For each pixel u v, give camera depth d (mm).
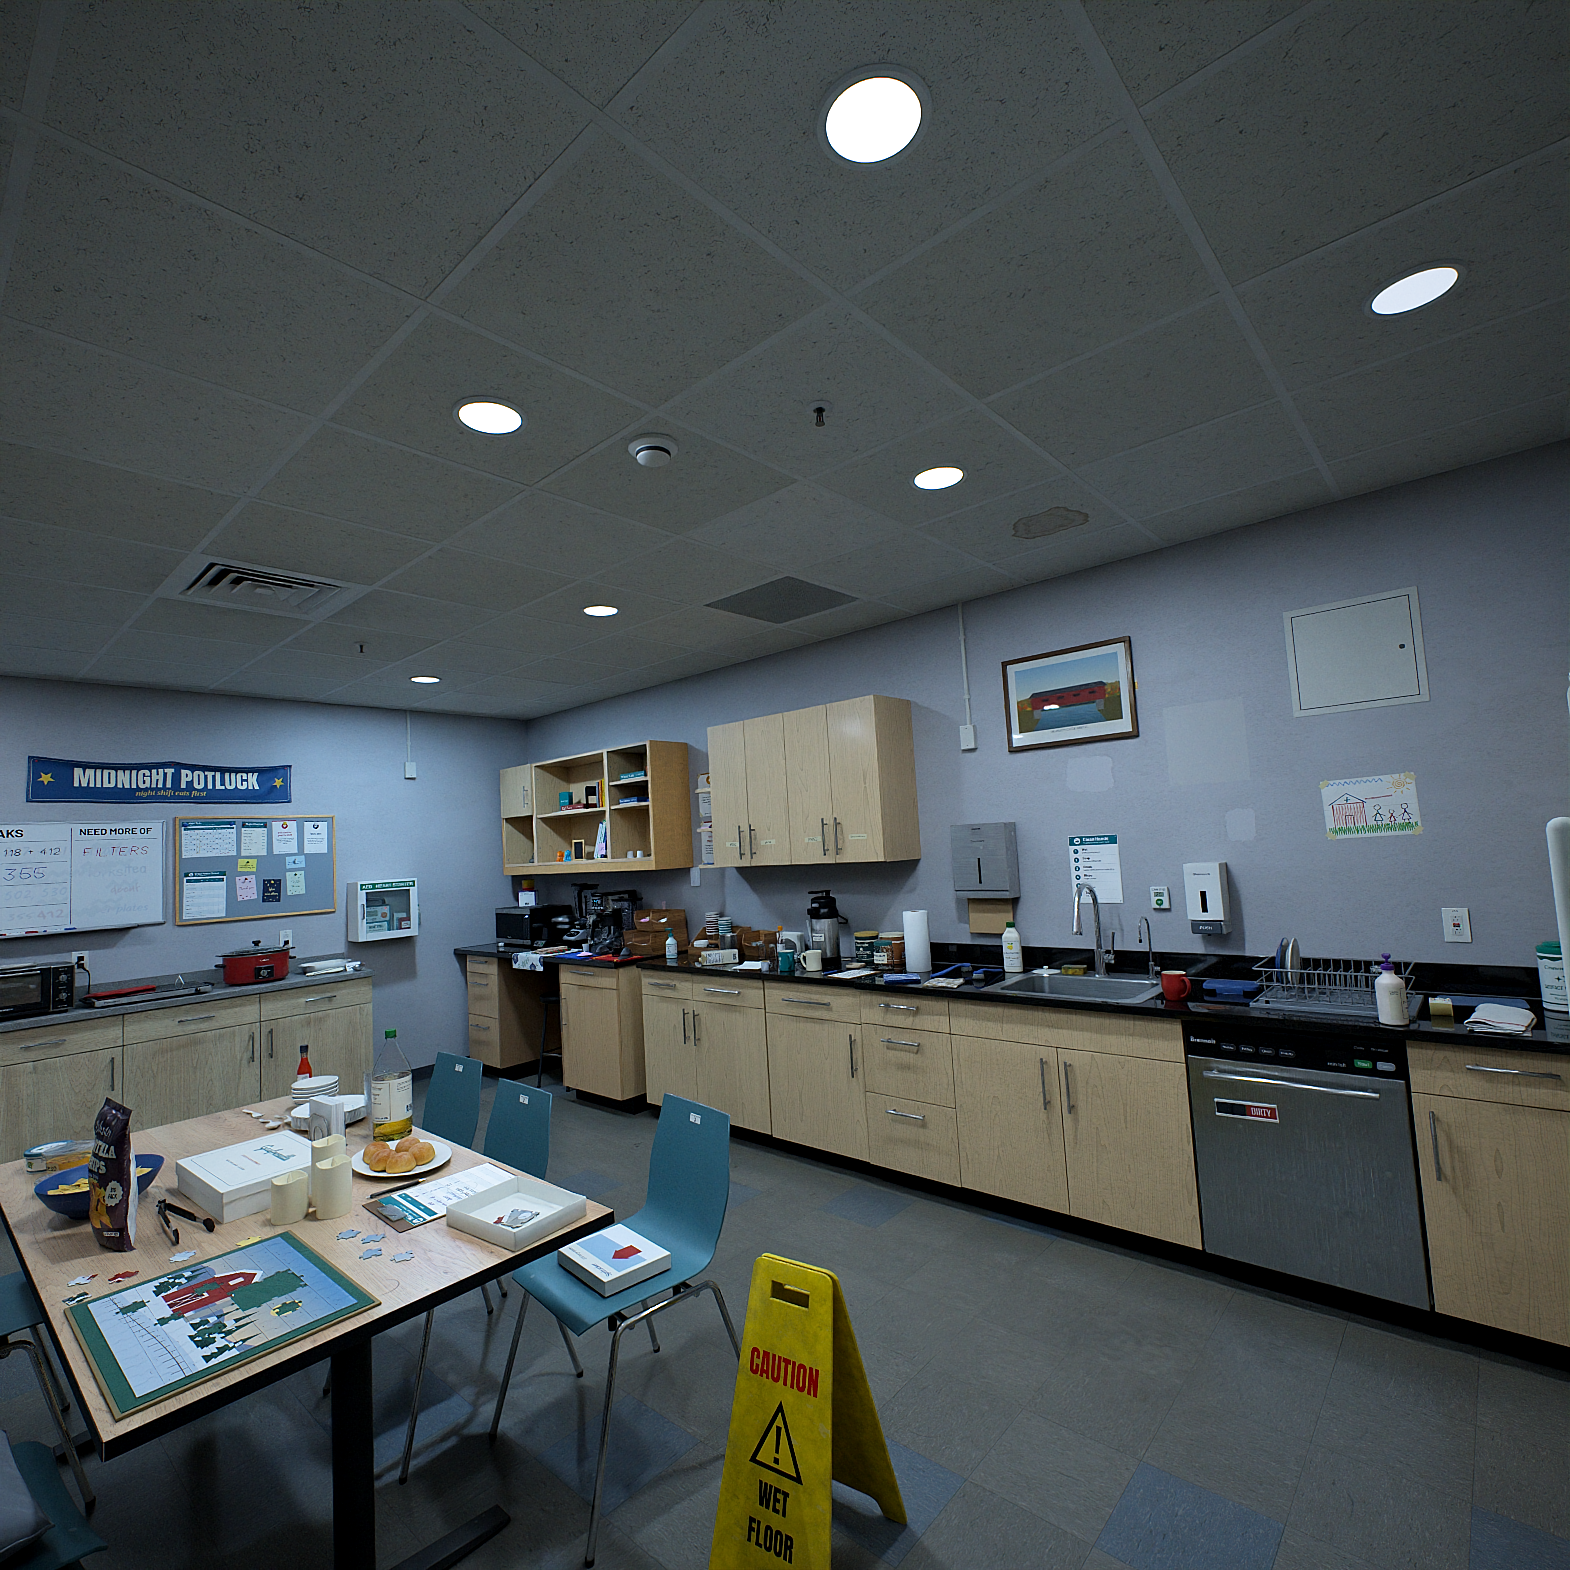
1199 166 1444
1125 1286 2730
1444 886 2795
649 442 2261
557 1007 6032
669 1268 2138
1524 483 2676
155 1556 1863
